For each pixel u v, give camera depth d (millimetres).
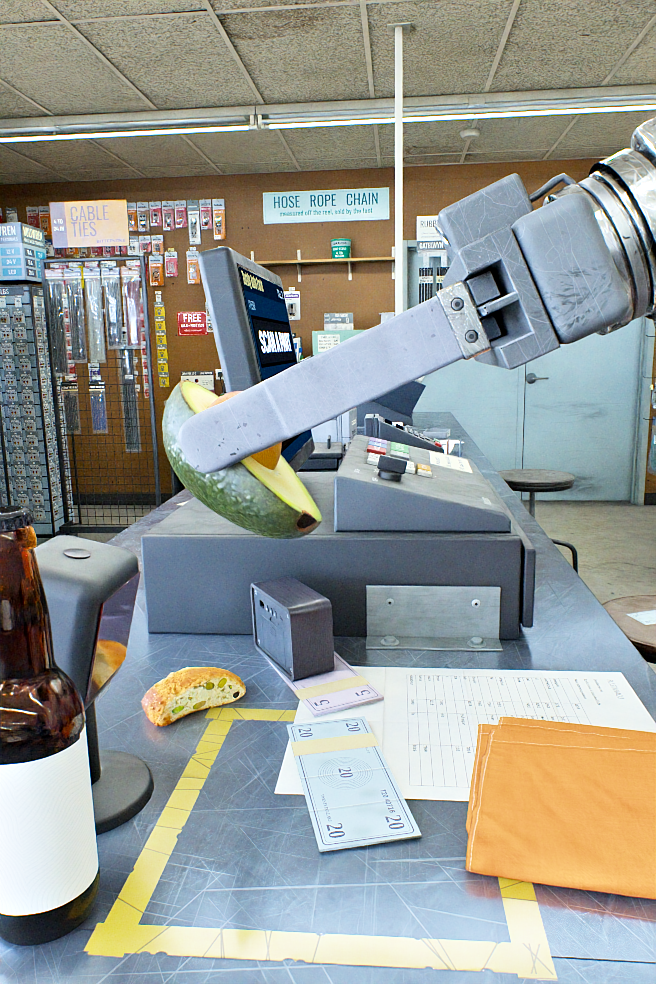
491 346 273
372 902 414
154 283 5876
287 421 288
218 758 563
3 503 4701
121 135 4274
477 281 269
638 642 1503
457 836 468
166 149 4937
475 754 557
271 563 782
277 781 532
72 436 4947
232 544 782
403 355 278
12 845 373
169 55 3371
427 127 4579
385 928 396
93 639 456
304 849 459
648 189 275
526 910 406
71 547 493
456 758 554
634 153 286
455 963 372
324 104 4039
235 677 657
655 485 5838
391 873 437
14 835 372
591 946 381
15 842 373
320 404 285
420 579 770
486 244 255
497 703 637
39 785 371
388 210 5620
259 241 5761
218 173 5678
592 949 379
